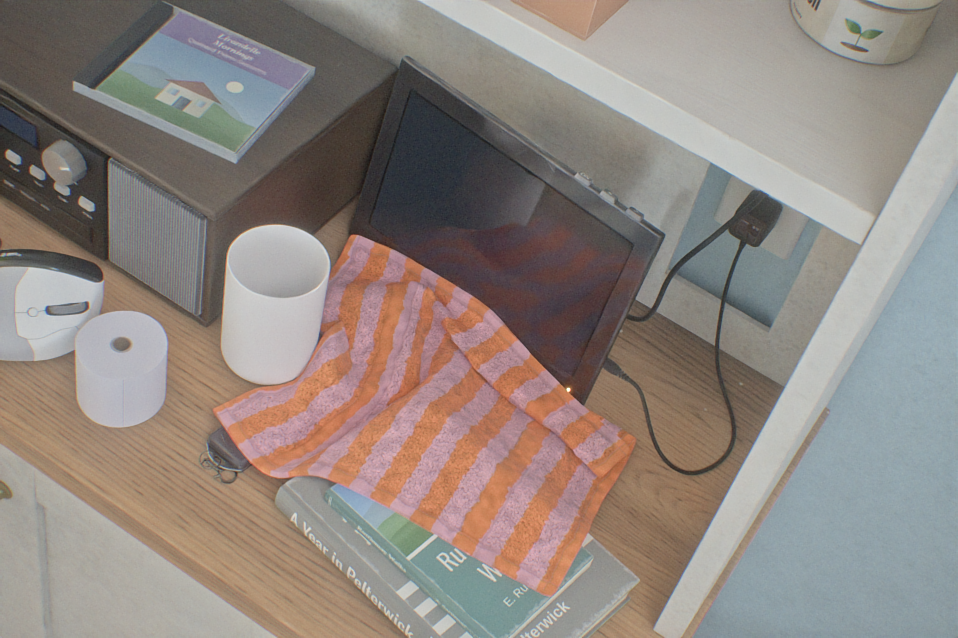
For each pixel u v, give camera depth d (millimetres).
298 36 1194
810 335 1178
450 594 986
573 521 1043
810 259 1133
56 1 1165
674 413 1183
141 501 1032
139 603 1156
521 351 1166
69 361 1100
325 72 1171
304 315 1061
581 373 1146
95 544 1136
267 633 1046
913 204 718
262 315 1050
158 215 1077
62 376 1090
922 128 797
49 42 1131
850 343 791
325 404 1097
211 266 1084
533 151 1089
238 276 1102
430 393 1090
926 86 824
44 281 1070
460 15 811
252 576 1009
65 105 1088
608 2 790
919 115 805
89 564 1164
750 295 1223
